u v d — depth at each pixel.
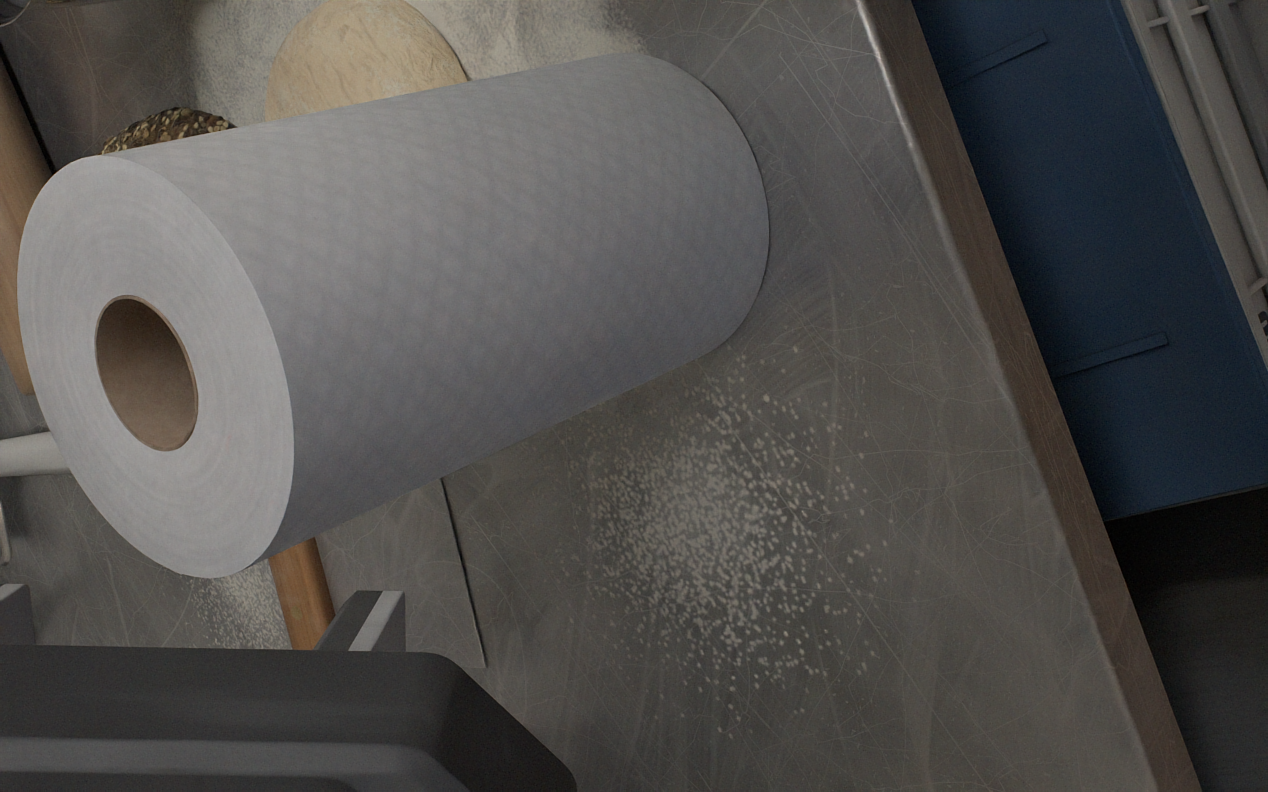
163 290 0.422
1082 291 0.983
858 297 0.559
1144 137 0.930
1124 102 0.931
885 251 0.547
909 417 0.561
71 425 0.472
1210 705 0.828
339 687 0.164
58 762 0.150
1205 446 0.963
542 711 0.732
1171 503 0.988
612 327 0.510
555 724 0.729
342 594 0.786
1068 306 0.991
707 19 0.564
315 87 0.632
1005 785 0.582
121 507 0.468
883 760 0.615
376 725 0.155
